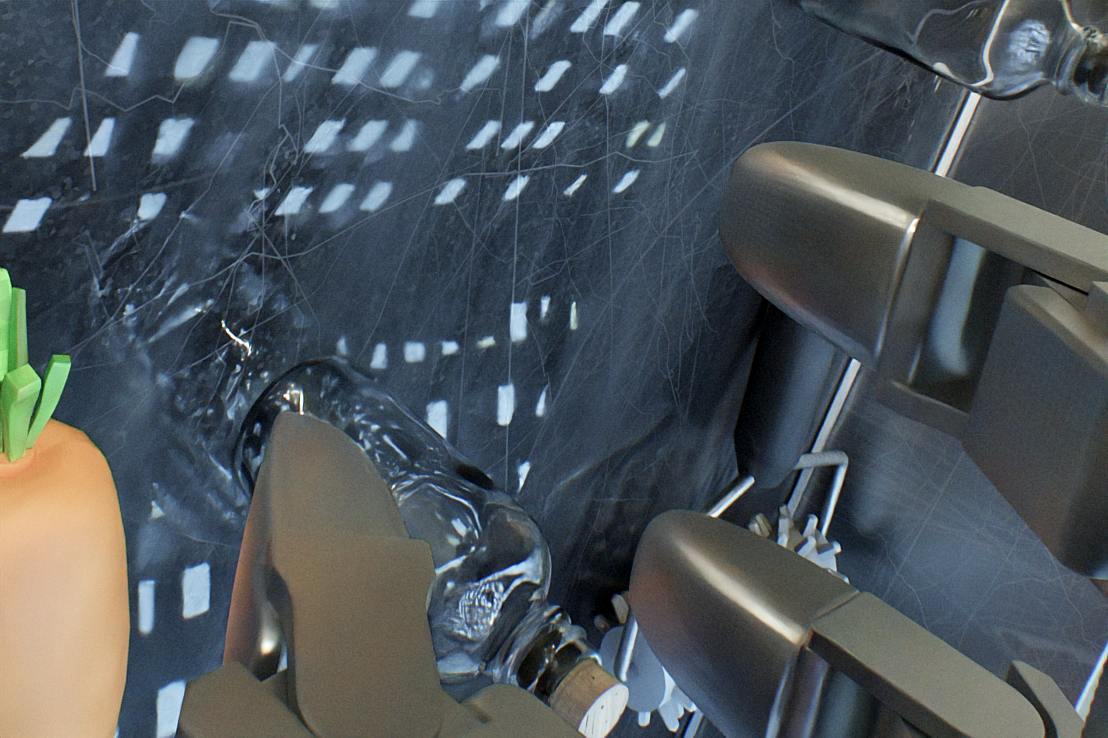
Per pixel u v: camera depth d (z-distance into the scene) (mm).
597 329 408
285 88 278
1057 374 131
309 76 282
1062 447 128
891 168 170
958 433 154
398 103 304
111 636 246
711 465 509
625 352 426
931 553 544
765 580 177
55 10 233
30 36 231
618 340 420
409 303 337
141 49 249
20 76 233
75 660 238
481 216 344
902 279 158
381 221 316
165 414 291
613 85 362
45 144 242
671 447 478
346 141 297
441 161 323
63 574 233
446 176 327
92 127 248
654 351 440
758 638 171
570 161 362
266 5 266
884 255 158
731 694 173
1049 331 133
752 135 429
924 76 506
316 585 110
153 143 259
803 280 167
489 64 322
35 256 250
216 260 284
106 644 245
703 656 177
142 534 301
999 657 523
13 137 237
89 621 239
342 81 289
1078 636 505
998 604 525
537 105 342
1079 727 157
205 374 295
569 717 255
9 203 242
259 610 111
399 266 328
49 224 250
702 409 484
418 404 357
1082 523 124
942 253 155
